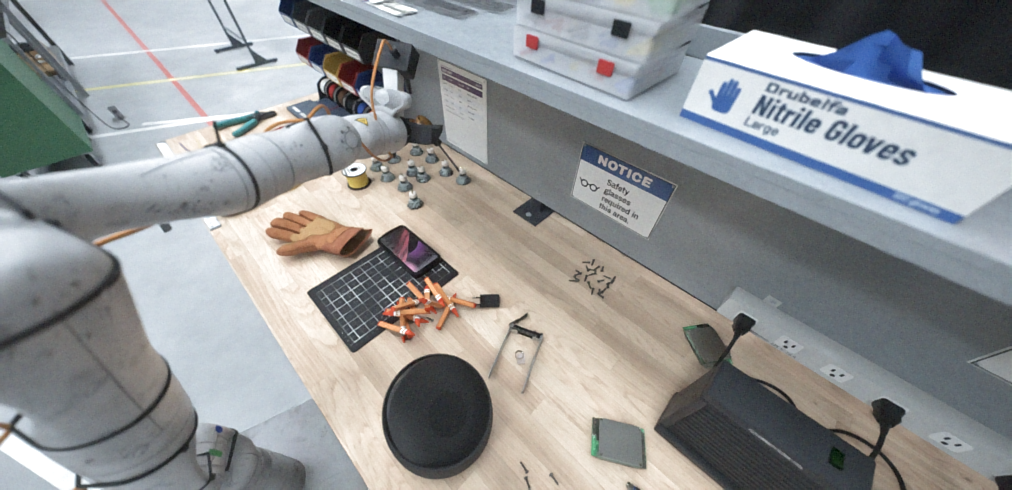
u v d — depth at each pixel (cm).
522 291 80.7
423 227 94.5
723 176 34.6
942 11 44.6
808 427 43.8
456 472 48.5
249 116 130.5
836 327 57.0
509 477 55.9
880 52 30.6
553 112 74.6
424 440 47.4
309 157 39.4
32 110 207.7
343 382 65.7
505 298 79.3
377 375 66.7
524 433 60.3
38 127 212.9
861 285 51.1
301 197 102.0
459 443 49.8
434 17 61.4
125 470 31.7
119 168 26.6
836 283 53.4
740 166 32.9
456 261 86.5
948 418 50.3
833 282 53.6
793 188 30.8
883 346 53.5
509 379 66.7
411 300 76.8
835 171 30.4
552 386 65.9
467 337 72.5
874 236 28.6
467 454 49.8
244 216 96.1
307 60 125.5
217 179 30.8
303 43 129.1
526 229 94.7
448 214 98.2
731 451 49.8
